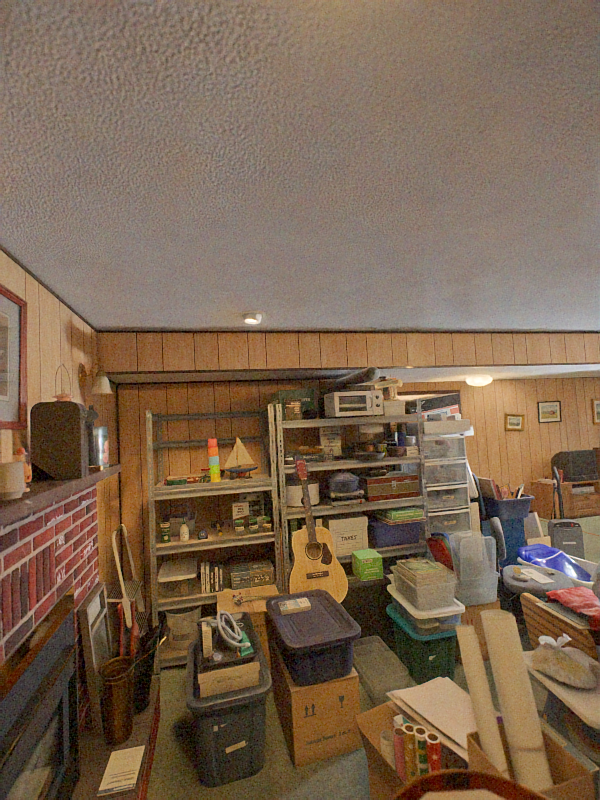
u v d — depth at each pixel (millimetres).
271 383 3655
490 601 2695
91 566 2132
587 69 874
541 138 1087
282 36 764
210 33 750
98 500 2694
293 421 3025
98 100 887
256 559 3254
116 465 2292
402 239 1651
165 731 2183
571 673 1491
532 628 2038
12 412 1552
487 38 790
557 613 1815
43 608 1520
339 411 3334
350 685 2005
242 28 744
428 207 1411
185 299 2256
